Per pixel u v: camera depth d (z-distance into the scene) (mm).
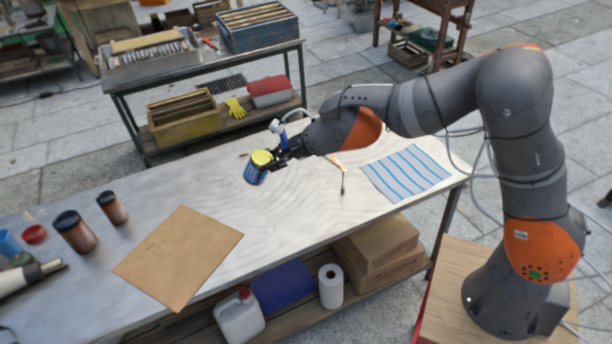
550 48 3949
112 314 1141
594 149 2782
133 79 2428
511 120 674
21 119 3533
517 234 845
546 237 809
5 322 1143
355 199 1425
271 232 1333
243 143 1715
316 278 1910
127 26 4026
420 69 3789
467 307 1154
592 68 3609
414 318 1932
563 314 1024
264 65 4045
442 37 3193
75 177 2888
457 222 2365
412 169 1526
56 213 1462
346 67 3907
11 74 3732
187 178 1565
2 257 1322
